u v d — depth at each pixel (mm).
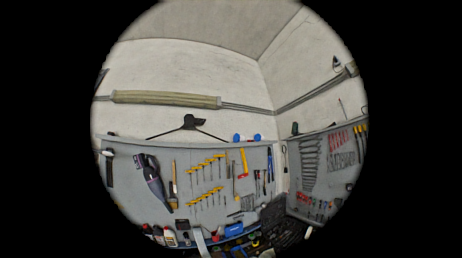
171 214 437
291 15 650
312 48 612
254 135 1038
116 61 524
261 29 1023
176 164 614
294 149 913
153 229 277
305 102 831
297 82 912
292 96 1002
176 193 530
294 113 981
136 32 610
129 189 356
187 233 382
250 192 766
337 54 366
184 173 616
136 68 670
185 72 934
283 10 612
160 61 834
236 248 360
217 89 1035
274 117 1292
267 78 1453
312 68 687
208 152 751
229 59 1340
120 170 369
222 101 977
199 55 1116
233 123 974
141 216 305
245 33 1126
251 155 905
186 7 588
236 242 455
